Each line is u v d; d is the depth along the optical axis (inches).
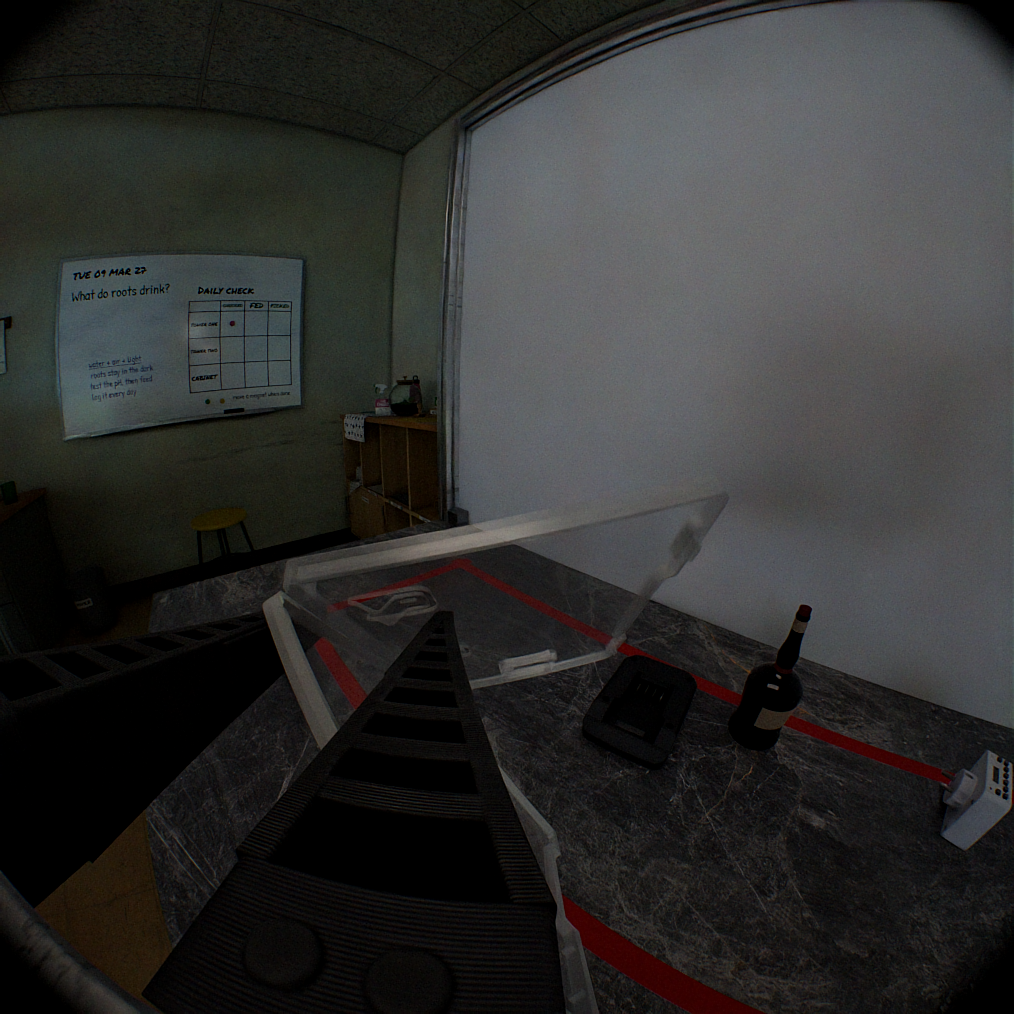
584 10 27.77
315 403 83.44
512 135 22.24
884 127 6.50
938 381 9.27
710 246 15.64
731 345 16.47
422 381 85.89
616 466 23.21
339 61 36.80
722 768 10.57
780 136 10.55
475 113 22.34
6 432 29.91
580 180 19.71
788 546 16.21
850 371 12.41
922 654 10.82
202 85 29.65
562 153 19.89
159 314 50.29
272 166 55.09
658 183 16.32
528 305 25.52
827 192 10.27
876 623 12.84
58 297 31.95
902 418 10.97
